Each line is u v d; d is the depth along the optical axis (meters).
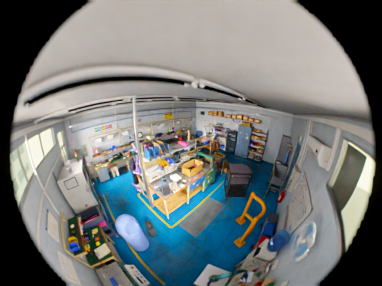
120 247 1.710
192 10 0.115
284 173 3.531
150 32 0.196
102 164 3.809
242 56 0.356
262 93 1.223
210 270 1.071
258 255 1.124
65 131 2.521
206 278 0.942
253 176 4.647
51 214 0.519
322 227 0.404
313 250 0.321
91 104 1.402
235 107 6.271
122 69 0.430
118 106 4.149
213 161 3.574
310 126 1.594
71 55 0.119
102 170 3.718
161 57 0.416
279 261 0.775
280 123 4.818
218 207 3.198
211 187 4.084
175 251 1.909
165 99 4.120
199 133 8.296
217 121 7.361
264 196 3.361
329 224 0.319
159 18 0.136
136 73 0.504
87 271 0.442
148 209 3.017
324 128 0.932
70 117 2.551
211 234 2.357
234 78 0.779
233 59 0.410
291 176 2.172
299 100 0.876
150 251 1.821
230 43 0.267
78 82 0.269
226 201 3.417
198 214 2.968
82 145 3.301
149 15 0.116
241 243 1.995
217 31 0.204
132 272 0.930
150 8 0.090
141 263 1.483
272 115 4.996
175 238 2.238
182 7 0.103
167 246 2.012
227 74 0.695
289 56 0.209
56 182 1.101
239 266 1.345
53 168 1.092
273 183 3.932
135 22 0.129
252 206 3.111
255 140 6.072
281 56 0.238
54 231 0.386
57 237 0.375
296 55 0.178
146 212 2.902
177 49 0.344
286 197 2.321
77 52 0.128
